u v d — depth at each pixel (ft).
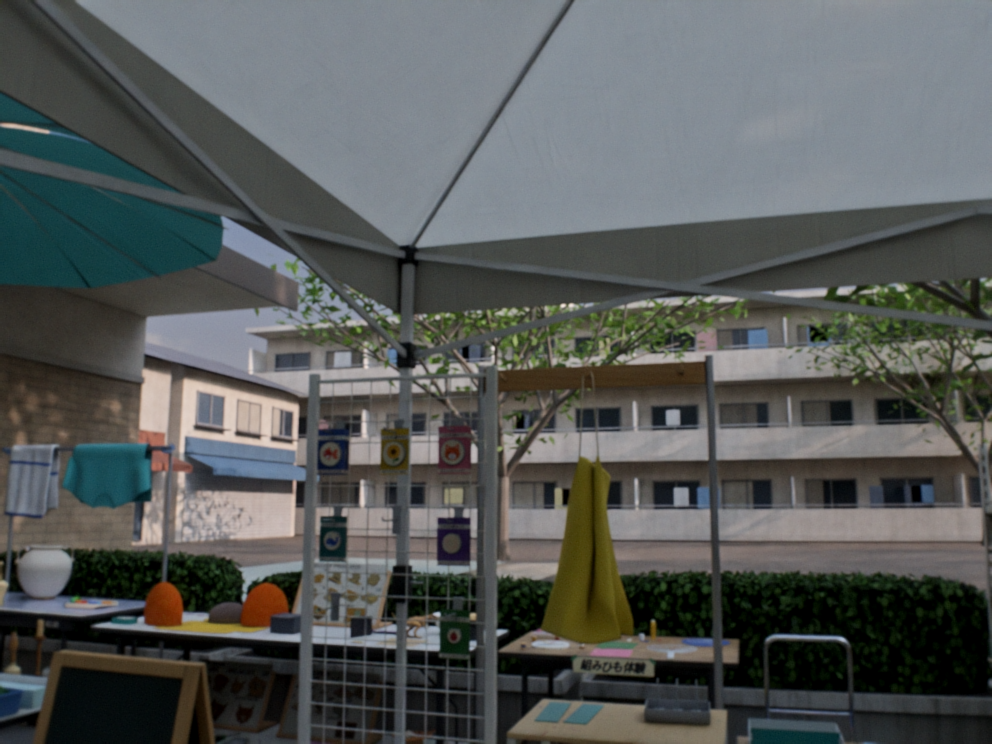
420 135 6.265
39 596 13.822
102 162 5.897
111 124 4.181
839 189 6.606
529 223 7.423
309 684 6.203
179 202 4.572
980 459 10.588
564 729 5.935
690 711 6.057
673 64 5.819
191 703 6.485
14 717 6.730
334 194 6.553
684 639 11.239
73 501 20.941
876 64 5.545
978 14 5.093
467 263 7.585
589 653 10.210
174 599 12.149
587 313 7.219
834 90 5.780
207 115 4.982
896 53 5.443
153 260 7.298
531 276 7.508
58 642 15.079
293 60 4.939
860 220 6.746
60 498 20.528
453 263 7.632
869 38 5.381
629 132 6.392
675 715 6.077
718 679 6.603
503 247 7.630
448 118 6.207
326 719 11.949
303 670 6.194
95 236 6.959
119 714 6.633
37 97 3.714
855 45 5.446
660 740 5.636
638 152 6.539
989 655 11.111
